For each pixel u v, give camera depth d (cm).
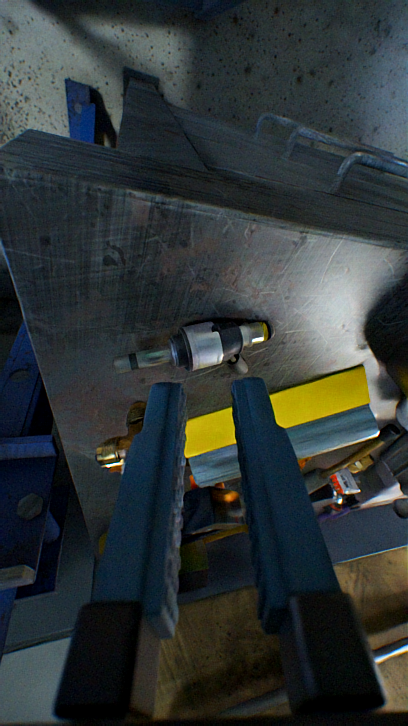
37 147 8.9
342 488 36.5
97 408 16.2
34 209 8.0
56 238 8.8
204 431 19.5
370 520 75.2
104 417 17.1
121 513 5.5
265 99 77.3
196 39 66.6
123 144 17.0
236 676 49.9
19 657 47.6
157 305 11.5
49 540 34.1
